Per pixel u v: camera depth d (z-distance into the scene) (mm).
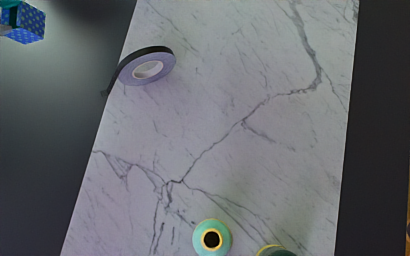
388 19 673
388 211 573
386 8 680
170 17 684
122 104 635
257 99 632
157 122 624
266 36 667
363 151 602
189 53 661
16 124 630
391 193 581
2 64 665
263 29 672
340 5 683
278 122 619
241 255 559
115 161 606
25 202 591
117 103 636
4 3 458
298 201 580
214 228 474
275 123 619
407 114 619
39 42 676
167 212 580
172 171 599
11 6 474
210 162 602
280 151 604
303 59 652
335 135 610
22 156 613
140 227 574
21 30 462
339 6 682
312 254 557
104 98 640
